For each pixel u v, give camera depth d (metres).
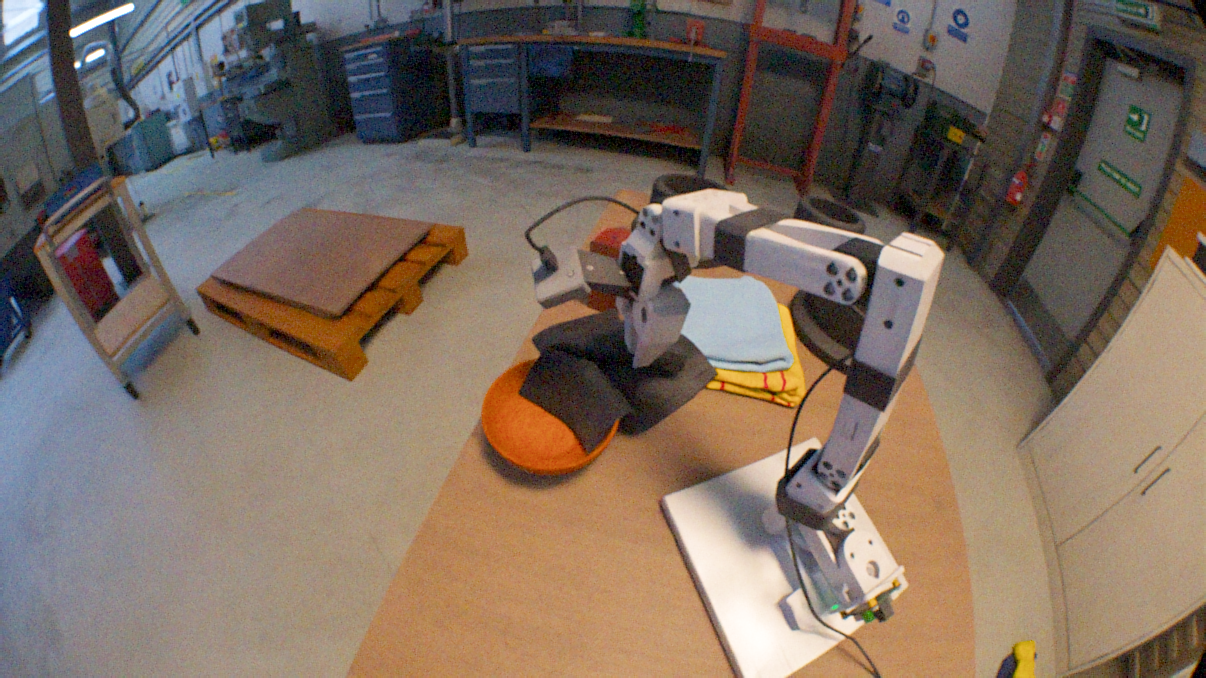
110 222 1.261
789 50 2.239
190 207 2.431
